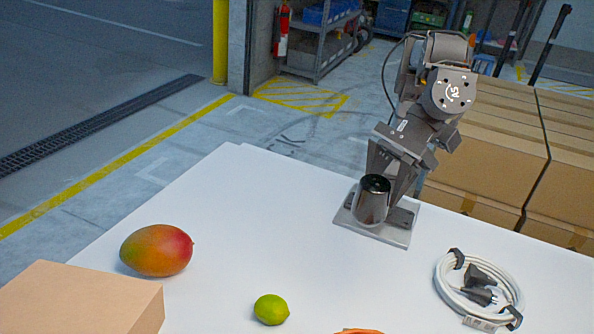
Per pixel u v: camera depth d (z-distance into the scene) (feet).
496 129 5.601
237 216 3.425
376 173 2.291
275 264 3.019
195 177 3.826
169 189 3.628
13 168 7.460
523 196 5.393
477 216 5.629
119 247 2.984
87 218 6.580
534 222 5.342
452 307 2.835
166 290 2.712
